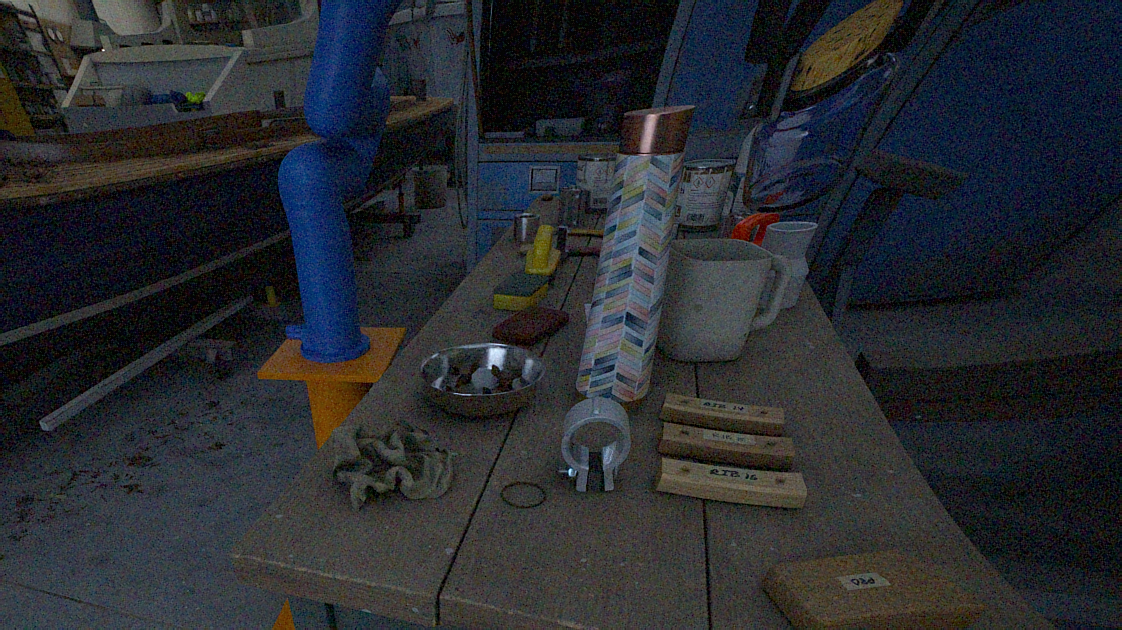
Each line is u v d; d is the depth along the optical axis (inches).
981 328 106.17
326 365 39.61
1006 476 73.70
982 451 78.14
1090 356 65.19
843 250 64.88
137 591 68.21
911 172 58.36
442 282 151.12
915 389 69.02
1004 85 102.41
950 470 75.54
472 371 29.40
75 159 81.59
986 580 17.68
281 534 21.64
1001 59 101.44
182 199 83.39
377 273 161.34
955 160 105.99
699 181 49.32
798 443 24.12
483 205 131.78
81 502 83.46
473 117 121.93
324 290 37.45
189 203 84.68
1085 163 105.63
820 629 15.69
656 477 22.40
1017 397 68.67
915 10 21.34
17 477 90.22
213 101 230.36
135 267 84.04
